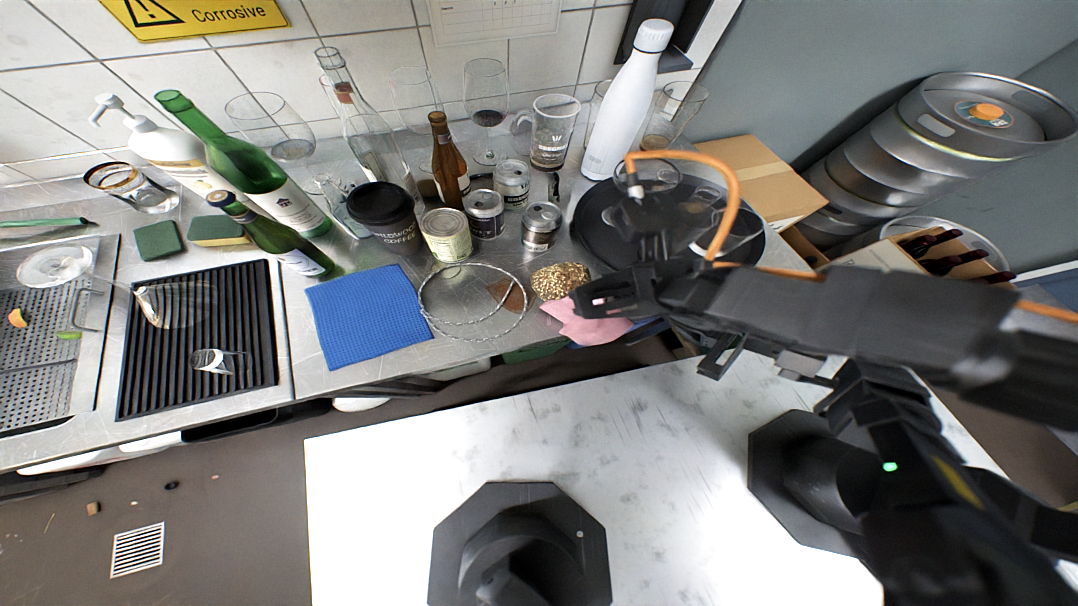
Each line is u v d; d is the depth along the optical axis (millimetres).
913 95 948
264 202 510
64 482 1089
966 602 104
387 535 402
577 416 468
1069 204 1103
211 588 1057
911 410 244
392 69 584
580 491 426
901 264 871
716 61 745
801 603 379
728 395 485
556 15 563
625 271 316
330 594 376
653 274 287
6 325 658
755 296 204
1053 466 1261
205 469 1208
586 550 391
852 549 396
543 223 521
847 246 1263
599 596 373
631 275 318
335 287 580
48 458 456
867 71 900
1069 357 147
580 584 322
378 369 519
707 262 258
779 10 663
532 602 251
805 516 411
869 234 1197
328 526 405
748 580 388
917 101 929
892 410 234
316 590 377
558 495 417
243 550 1102
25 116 515
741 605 378
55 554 1089
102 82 498
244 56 511
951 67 973
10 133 532
